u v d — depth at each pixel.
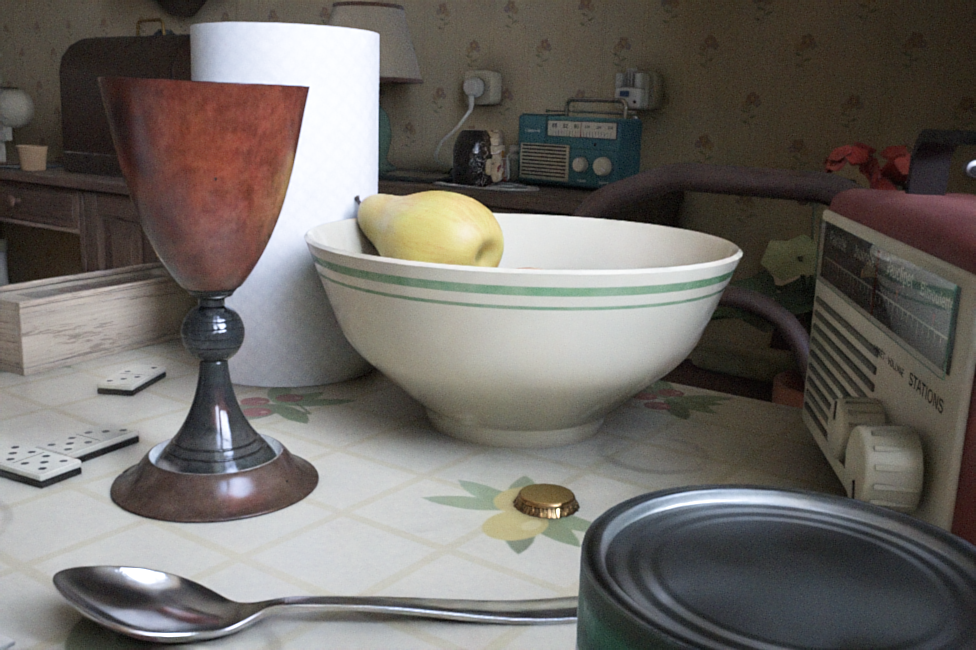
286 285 0.623
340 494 0.465
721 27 1.736
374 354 0.511
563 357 0.470
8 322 0.640
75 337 0.673
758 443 0.558
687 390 0.662
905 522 0.178
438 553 0.406
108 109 0.412
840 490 0.490
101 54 2.184
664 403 0.630
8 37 3.071
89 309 0.680
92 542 0.405
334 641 0.336
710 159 1.787
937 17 1.531
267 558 0.396
